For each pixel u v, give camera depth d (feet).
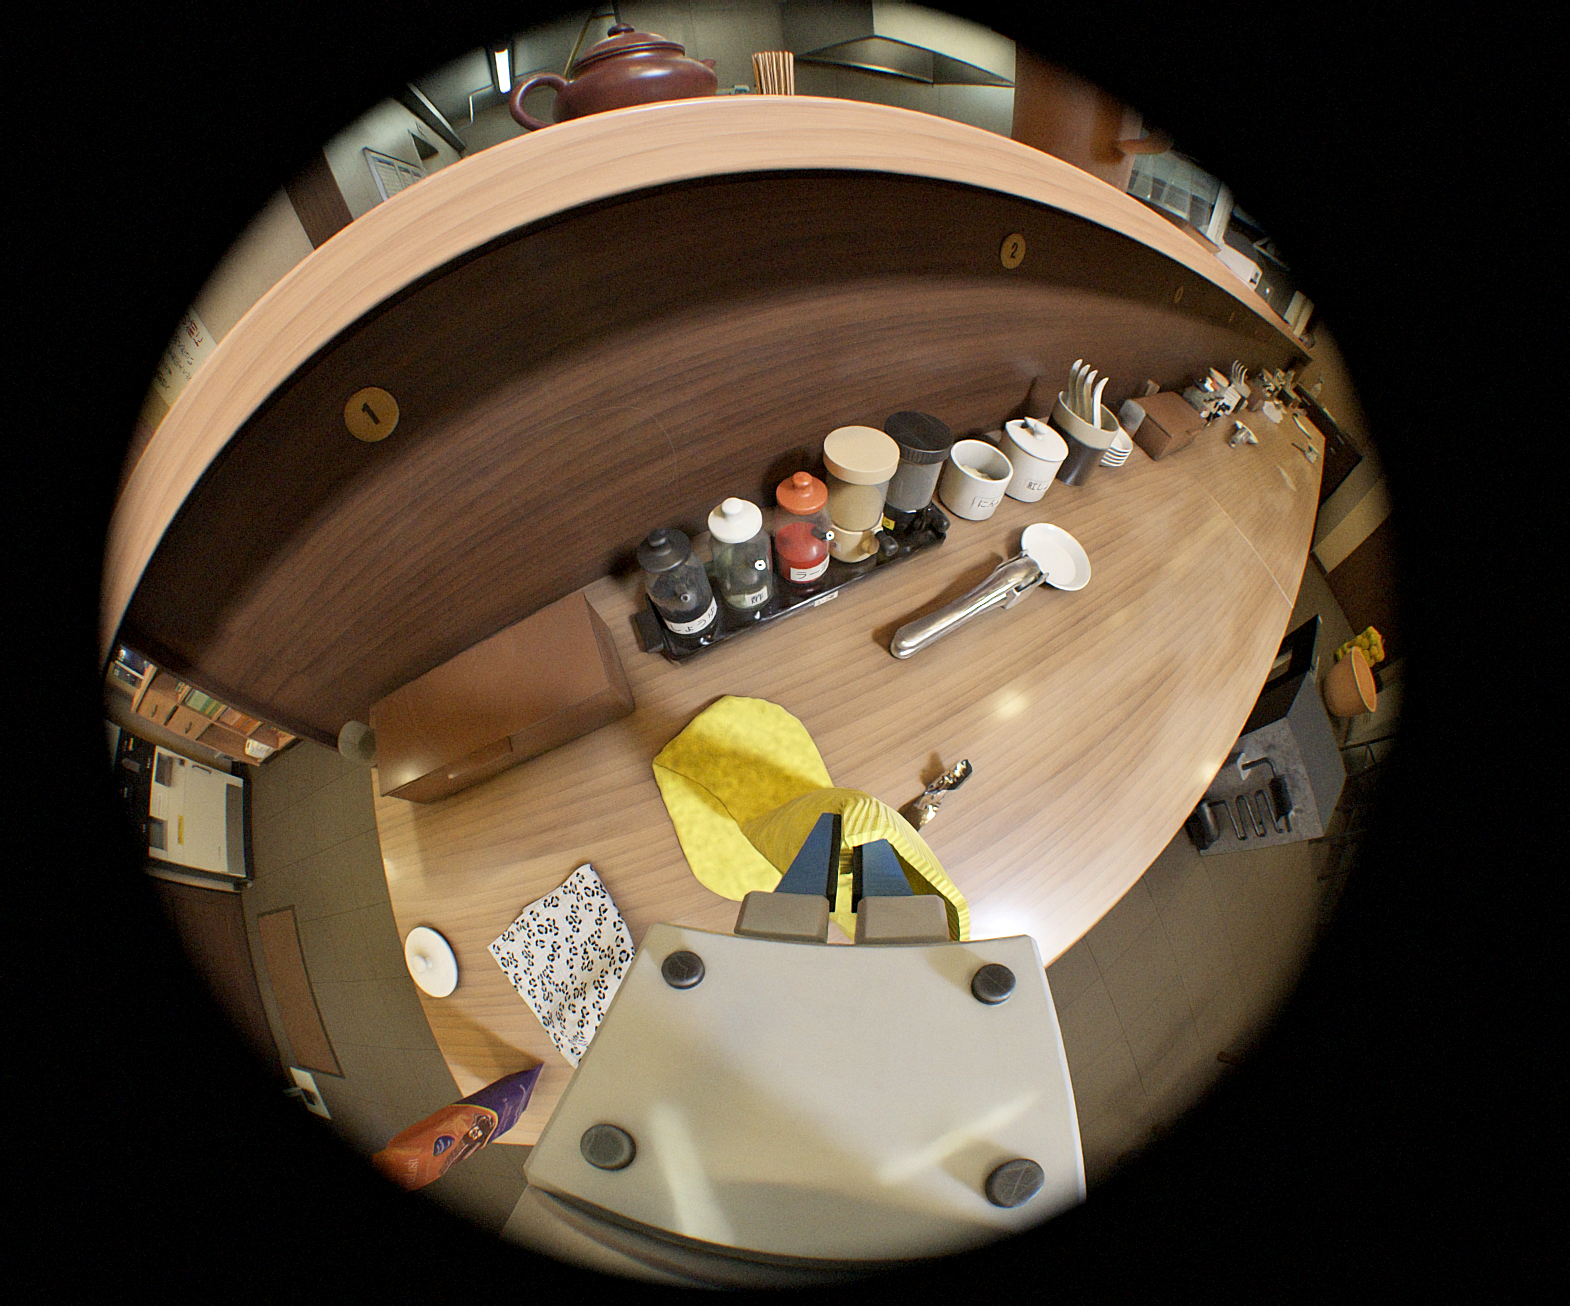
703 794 1.017
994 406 1.464
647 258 0.623
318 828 3.597
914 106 3.758
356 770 4.007
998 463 1.281
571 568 1.281
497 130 4.882
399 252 0.208
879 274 0.823
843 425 1.274
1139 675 1.034
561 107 0.241
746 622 1.238
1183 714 0.943
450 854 0.981
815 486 1.019
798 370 1.028
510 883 0.942
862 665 1.161
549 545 1.160
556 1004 0.744
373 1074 1.894
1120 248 0.788
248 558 0.560
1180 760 0.880
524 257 0.509
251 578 0.598
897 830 0.295
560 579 1.295
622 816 1.024
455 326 0.551
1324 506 4.128
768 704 1.114
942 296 0.929
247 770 4.053
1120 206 0.348
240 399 0.187
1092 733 0.981
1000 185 0.342
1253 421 1.870
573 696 0.967
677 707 1.154
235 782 3.493
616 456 1.027
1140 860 0.778
